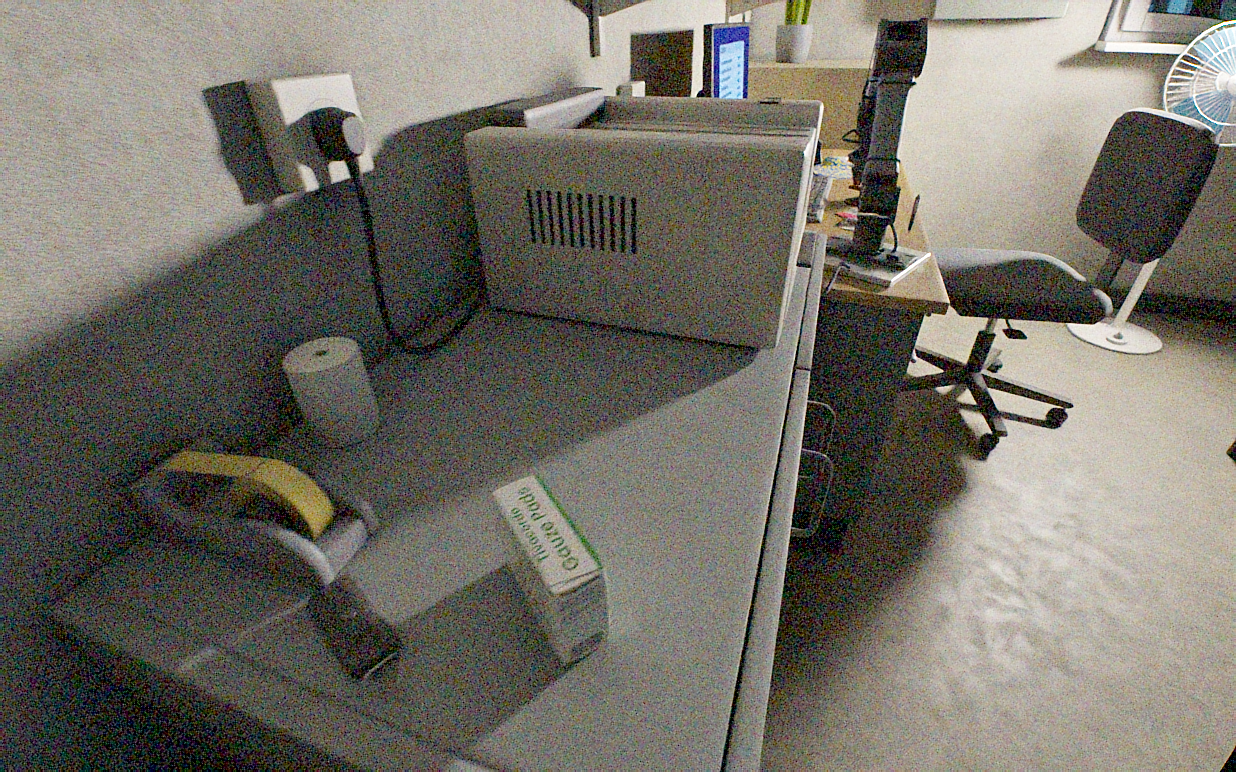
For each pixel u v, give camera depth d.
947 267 1.739
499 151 0.580
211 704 0.316
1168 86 2.076
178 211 0.390
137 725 0.423
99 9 0.327
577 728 0.286
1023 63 2.195
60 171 0.324
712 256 0.559
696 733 0.282
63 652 0.367
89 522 0.370
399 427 0.505
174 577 0.370
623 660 0.316
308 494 0.356
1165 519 1.470
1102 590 1.295
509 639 0.328
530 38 0.782
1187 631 1.199
